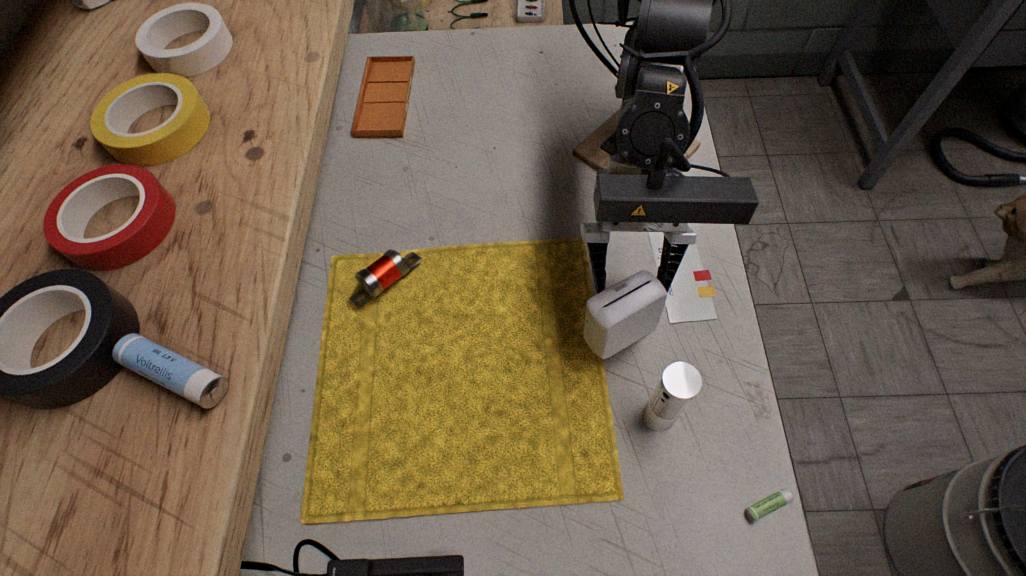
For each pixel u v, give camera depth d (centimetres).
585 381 65.0
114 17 36.8
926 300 168.1
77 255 25.8
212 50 33.3
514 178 80.5
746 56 207.8
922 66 212.4
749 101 210.6
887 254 176.3
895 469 145.1
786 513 57.7
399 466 61.1
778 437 61.5
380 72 91.4
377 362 67.1
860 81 189.9
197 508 21.5
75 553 20.9
